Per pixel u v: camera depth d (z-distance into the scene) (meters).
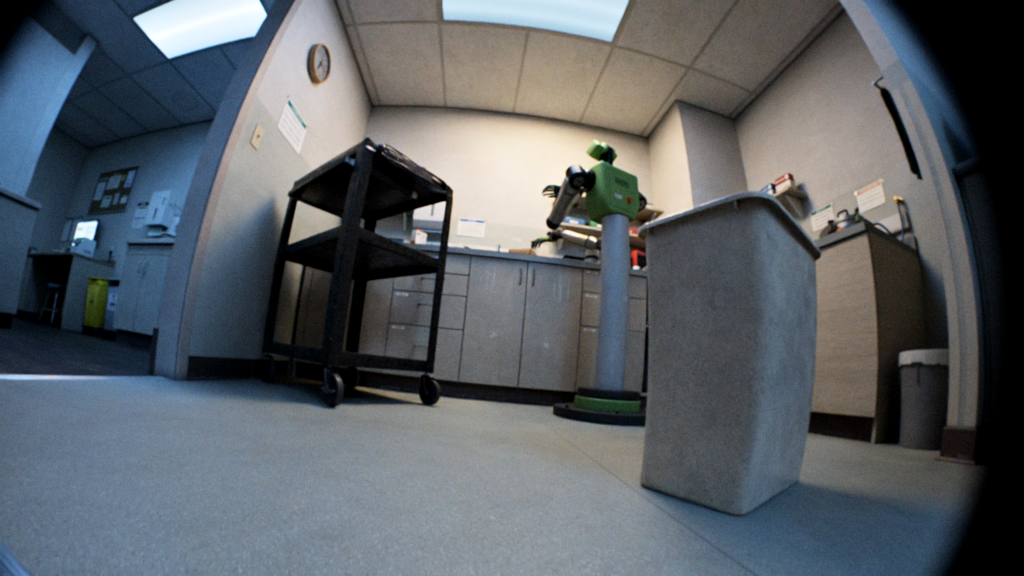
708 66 1.873
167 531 0.244
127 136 2.927
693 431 0.517
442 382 2.165
